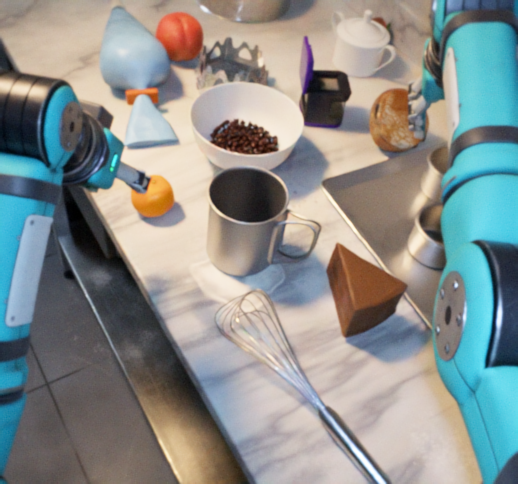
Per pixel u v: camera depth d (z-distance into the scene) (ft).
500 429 0.984
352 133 3.372
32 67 3.402
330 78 3.323
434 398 2.390
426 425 2.313
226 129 3.171
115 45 3.158
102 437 5.043
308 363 2.422
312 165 3.166
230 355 2.403
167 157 3.074
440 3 1.694
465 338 1.106
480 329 1.068
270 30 3.939
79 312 5.768
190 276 2.623
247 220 2.817
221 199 2.653
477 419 1.072
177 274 2.621
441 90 2.082
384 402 2.353
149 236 2.736
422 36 3.759
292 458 2.171
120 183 2.921
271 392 2.323
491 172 1.348
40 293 5.849
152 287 2.563
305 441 2.216
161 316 2.488
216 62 3.540
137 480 4.859
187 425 4.513
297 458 2.173
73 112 1.523
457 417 2.350
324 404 2.228
